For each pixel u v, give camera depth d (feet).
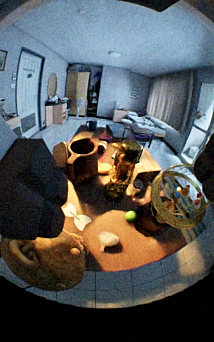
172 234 0.460
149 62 6.804
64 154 1.280
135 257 0.309
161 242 0.410
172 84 7.149
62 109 9.107
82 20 2.258
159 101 9.386
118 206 0.947
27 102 5.313
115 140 2.564
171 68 6.157
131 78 12.378
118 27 2.788
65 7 1.153
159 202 0.486
